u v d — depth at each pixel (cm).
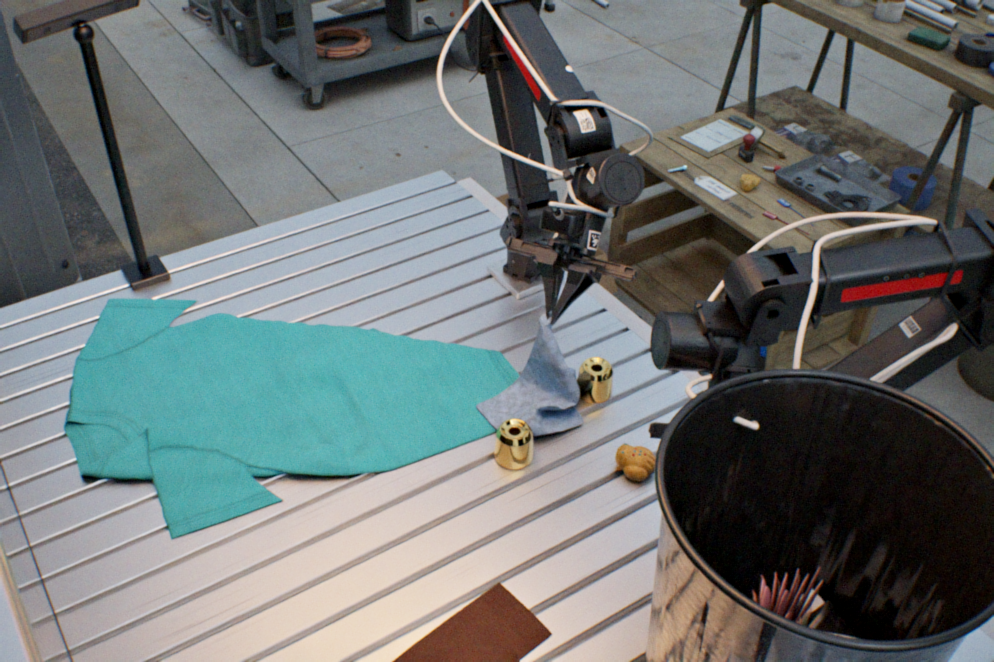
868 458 91.0
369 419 129.1
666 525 79.4
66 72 416.8
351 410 130.9
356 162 356.4
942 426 84.0
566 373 126.4
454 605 109.5
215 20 425.2
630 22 455.2
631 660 103.3
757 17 295.6
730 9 468.1
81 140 370.9
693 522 96.2
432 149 364.0
